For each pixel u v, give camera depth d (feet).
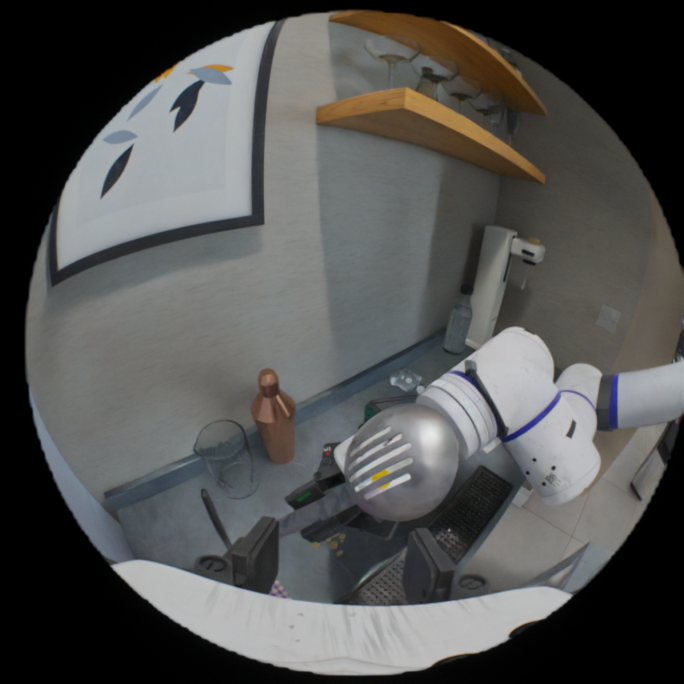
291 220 1.552
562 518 3.832
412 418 0.534
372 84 1.388
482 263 3.010
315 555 1.364
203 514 1.476
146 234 1.009
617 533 2.874
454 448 0.494
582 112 1.625
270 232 1.499
